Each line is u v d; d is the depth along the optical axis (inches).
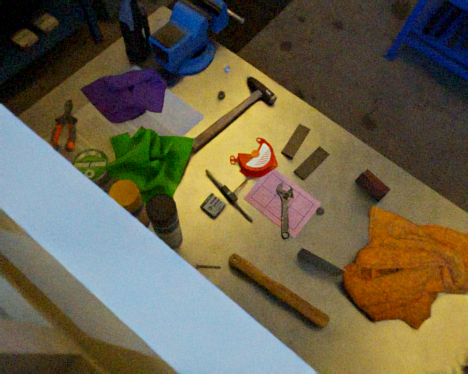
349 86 95.24
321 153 45.60
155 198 32.20
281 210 42.70
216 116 47.06
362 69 97.67
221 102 47.92
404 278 38.90
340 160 45.87
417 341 38.34
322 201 43.60
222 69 49.95
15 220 24.17
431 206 44.33
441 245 40.66
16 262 23.17
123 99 45.21
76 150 43.88
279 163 45.12
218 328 22.52
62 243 23.82
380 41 101.88
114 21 98.06
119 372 21.26
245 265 38.43
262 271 39.99
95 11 97.67
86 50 93.82
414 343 38.25
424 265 39.43
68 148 42.45
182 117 46.62
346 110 92.32
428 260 39.69
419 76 98.11
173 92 47.99
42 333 17.62
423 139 90.61
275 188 43.70
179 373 21.45
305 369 21.99
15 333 14.75
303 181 44.42
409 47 101.78
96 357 21.47
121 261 23.64
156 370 21.42
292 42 99.56
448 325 39.18
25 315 20.34
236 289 39.08
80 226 24.32
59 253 23.56
